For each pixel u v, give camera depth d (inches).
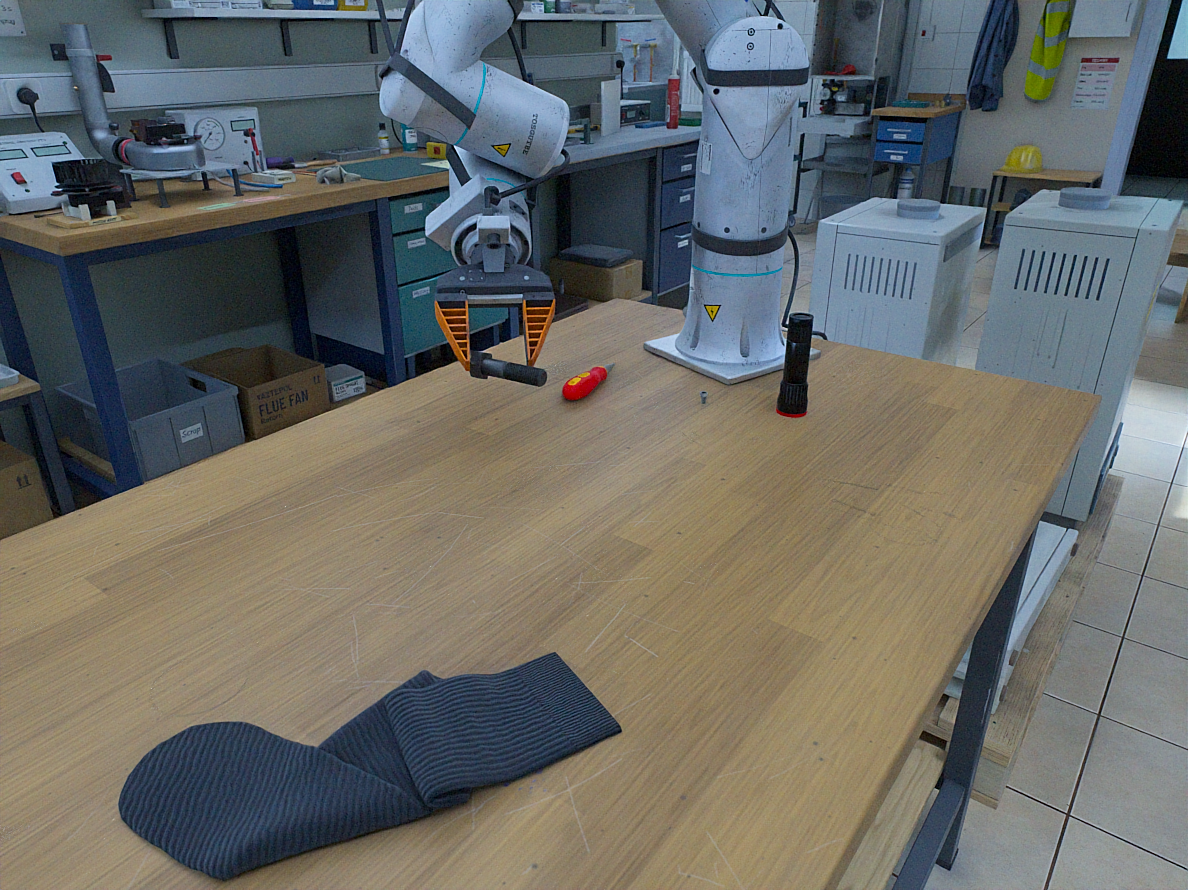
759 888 18.33
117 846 19.46
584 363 47.28
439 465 36.28
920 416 40.40
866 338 85.00
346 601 27.66
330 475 35.55
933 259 78.60
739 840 19.40
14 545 30.93
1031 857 55.78
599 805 20.30
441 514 32.59
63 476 83.55
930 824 49.58
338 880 18.60
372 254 103.43
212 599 27.84
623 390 43.67
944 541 30.57
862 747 21.87
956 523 31.67
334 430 39.58
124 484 82.10
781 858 18.98
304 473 35.74
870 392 43.12
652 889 18.32
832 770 21.20
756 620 26.57
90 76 86.51
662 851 19.16
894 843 47.60
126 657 25.31
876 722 22.65
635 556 29.86
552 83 147.30
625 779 20.99
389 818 19.50
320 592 28.12
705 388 43.81
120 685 24.23
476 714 22.10
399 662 24.96
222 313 109.45
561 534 31.21
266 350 105.86
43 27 86.44
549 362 47.47
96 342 76.65
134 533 31.58
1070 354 74.65
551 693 23.46
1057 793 60.37
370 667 24.77
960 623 26.37
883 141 206.81
